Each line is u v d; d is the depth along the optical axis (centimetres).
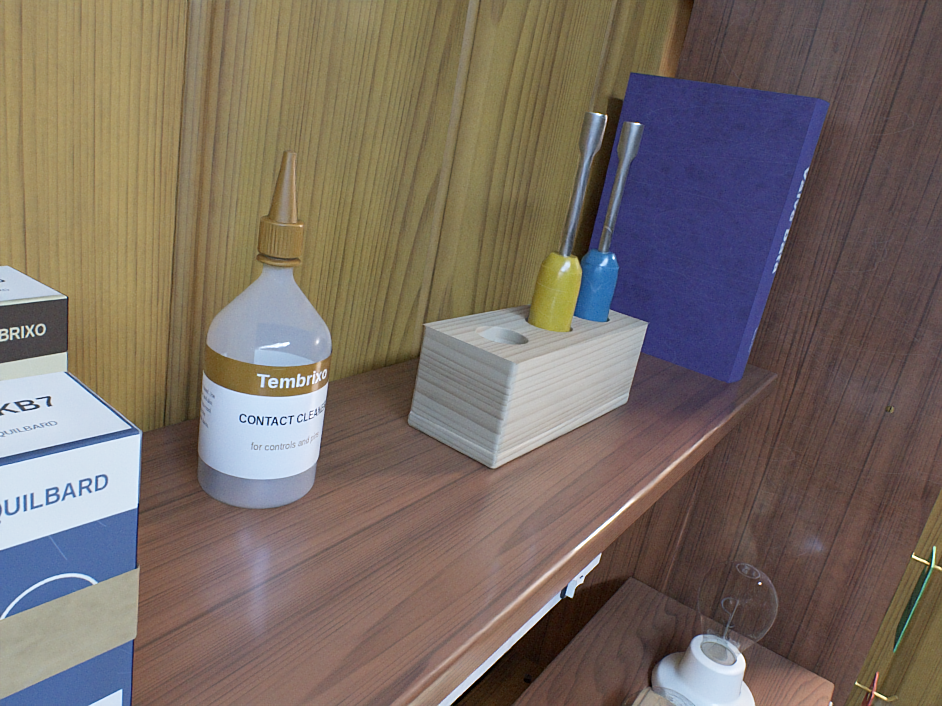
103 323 31.9
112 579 16.4
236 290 37.4
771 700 60.4
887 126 60.2
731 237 58.2
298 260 29.2
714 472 73.6
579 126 62.1
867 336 63.6
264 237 28.2
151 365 34.7
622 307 64.8
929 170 59.0
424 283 51.4
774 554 71.3
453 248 52.6
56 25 26.5
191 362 37.1
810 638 70.5
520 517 33.6
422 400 39.8
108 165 29.8
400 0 40.2
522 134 55.0
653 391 54.6
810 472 68.2
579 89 60.0
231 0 32.2
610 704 56.7
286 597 25.5
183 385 36.7
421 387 39.7
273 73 34.9
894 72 59.3
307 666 22.6
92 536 15.7
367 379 46.4
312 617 24.8
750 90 55.7
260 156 35.9
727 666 56.4
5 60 25.5
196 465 32.7
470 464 37.8
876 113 60.5
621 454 42.5
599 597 78.7
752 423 70.6
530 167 57.6
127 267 32.0
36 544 14.7
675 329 62.2
